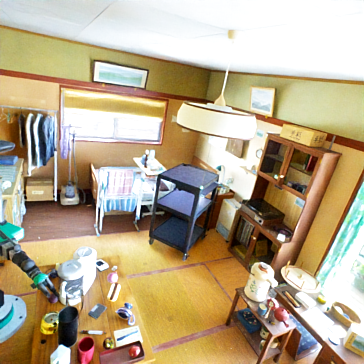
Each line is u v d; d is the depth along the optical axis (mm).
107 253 3167
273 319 2068
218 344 2279
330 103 2648
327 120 2680
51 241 3197
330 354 2070
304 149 2605
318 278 2815
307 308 2384
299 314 2306
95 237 3422
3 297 2188
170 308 2557
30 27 2890
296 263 3045
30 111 3487
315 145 2616
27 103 3678
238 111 1602
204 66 4117
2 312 2079
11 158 3257
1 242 1564
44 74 3620
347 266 2547
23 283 2542
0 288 2446
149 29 1701
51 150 3867
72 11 1558
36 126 3400
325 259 2736
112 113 4249
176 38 1867
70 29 2424
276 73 3103
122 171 3301
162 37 1935
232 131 1292
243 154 3884
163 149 4880
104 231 3581
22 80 3544
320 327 2197
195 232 3591
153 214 3254
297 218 2986
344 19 868
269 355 2102
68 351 1259
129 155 4647
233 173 4106
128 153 4624
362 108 2374
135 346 1395
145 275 2924
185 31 1553
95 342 1421
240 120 1294
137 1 1093
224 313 2606
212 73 4602
